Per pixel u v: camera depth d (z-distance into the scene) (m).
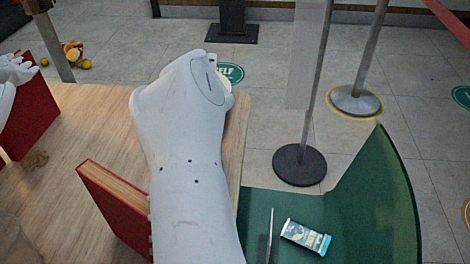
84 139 0.782
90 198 0.646
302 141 1.509
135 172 0.699
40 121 0.787
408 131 1.822
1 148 0.762
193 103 0.319
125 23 3.075
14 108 0.698
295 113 1.970
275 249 0.850
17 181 0.682
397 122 1.885
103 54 2.605
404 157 1.668
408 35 2.775
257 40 2.711
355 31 2.842
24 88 0.724
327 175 1.591
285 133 1.834
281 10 2.984
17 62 0.641
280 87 2.187
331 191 0.925
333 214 0.883
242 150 0.744
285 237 0.859
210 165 0.298
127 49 2.660
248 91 2.158
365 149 0.764
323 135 1.814
